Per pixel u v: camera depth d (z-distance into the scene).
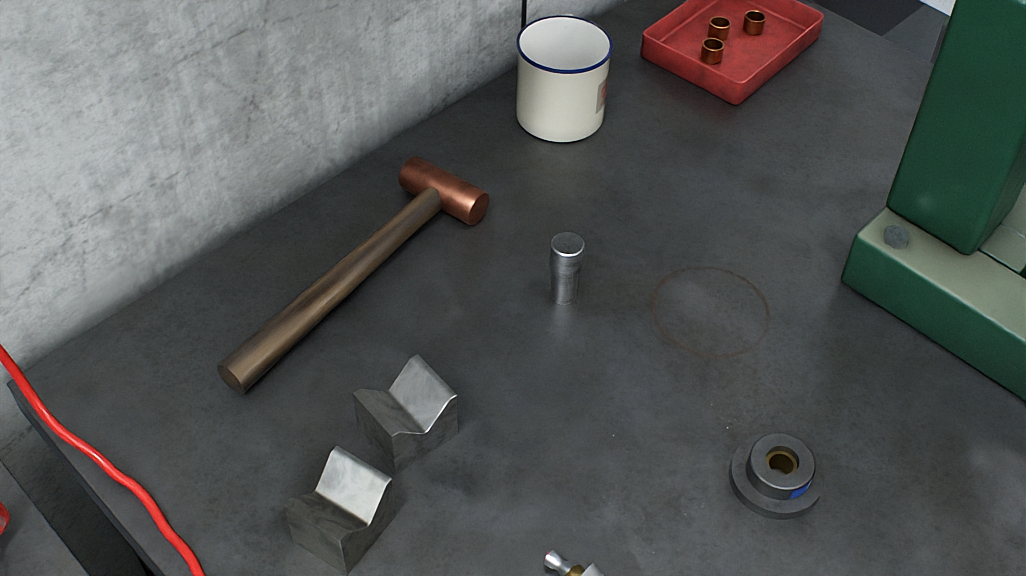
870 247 0.914
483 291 0.946
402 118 1.104
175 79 0.860
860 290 0.948
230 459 0.825
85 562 1.105
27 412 0.860
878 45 1.211
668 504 0.808
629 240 0.992
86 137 0.824
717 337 0.917
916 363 0.902
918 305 0.907
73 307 0.908
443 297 0.940
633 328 0.922
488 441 0.842
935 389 0.884
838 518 0.801
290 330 0.881
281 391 0.869
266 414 0.854
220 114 0.917
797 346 0.912
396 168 1.050
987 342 0.872
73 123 0.807
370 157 1.060
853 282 0.949
